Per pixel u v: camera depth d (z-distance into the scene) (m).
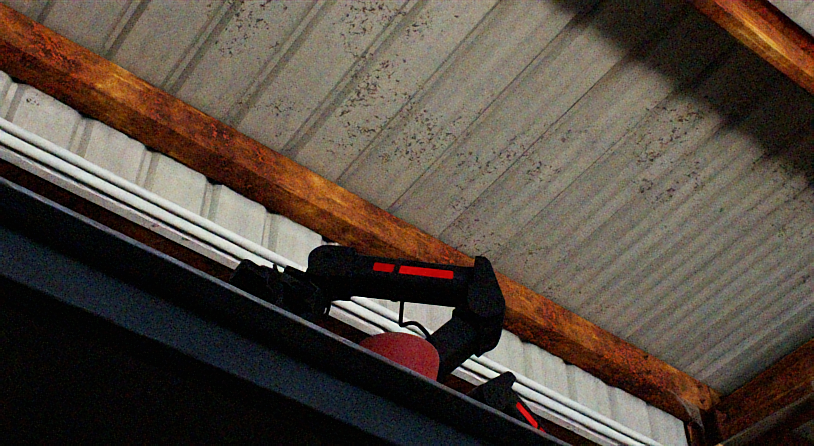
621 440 4.981
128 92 4.437
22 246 1.002
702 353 5.854
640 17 4.421
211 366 1.065
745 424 5.693
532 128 4.787
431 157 4.876
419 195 5.034
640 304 5.579
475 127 4.810
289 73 4.549
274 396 1.100
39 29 4.321
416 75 4.575
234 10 4.345
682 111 4.746
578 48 4.508
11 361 1.166
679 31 4.466
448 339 1.536
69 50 4.360
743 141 4.872
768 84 4.702
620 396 5.705
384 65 4.537
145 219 3.966
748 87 4.670
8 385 1.199
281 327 1.114
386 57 4.510
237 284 1.545
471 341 1.543
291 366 1.129
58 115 4.339
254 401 1.107
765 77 4.637
